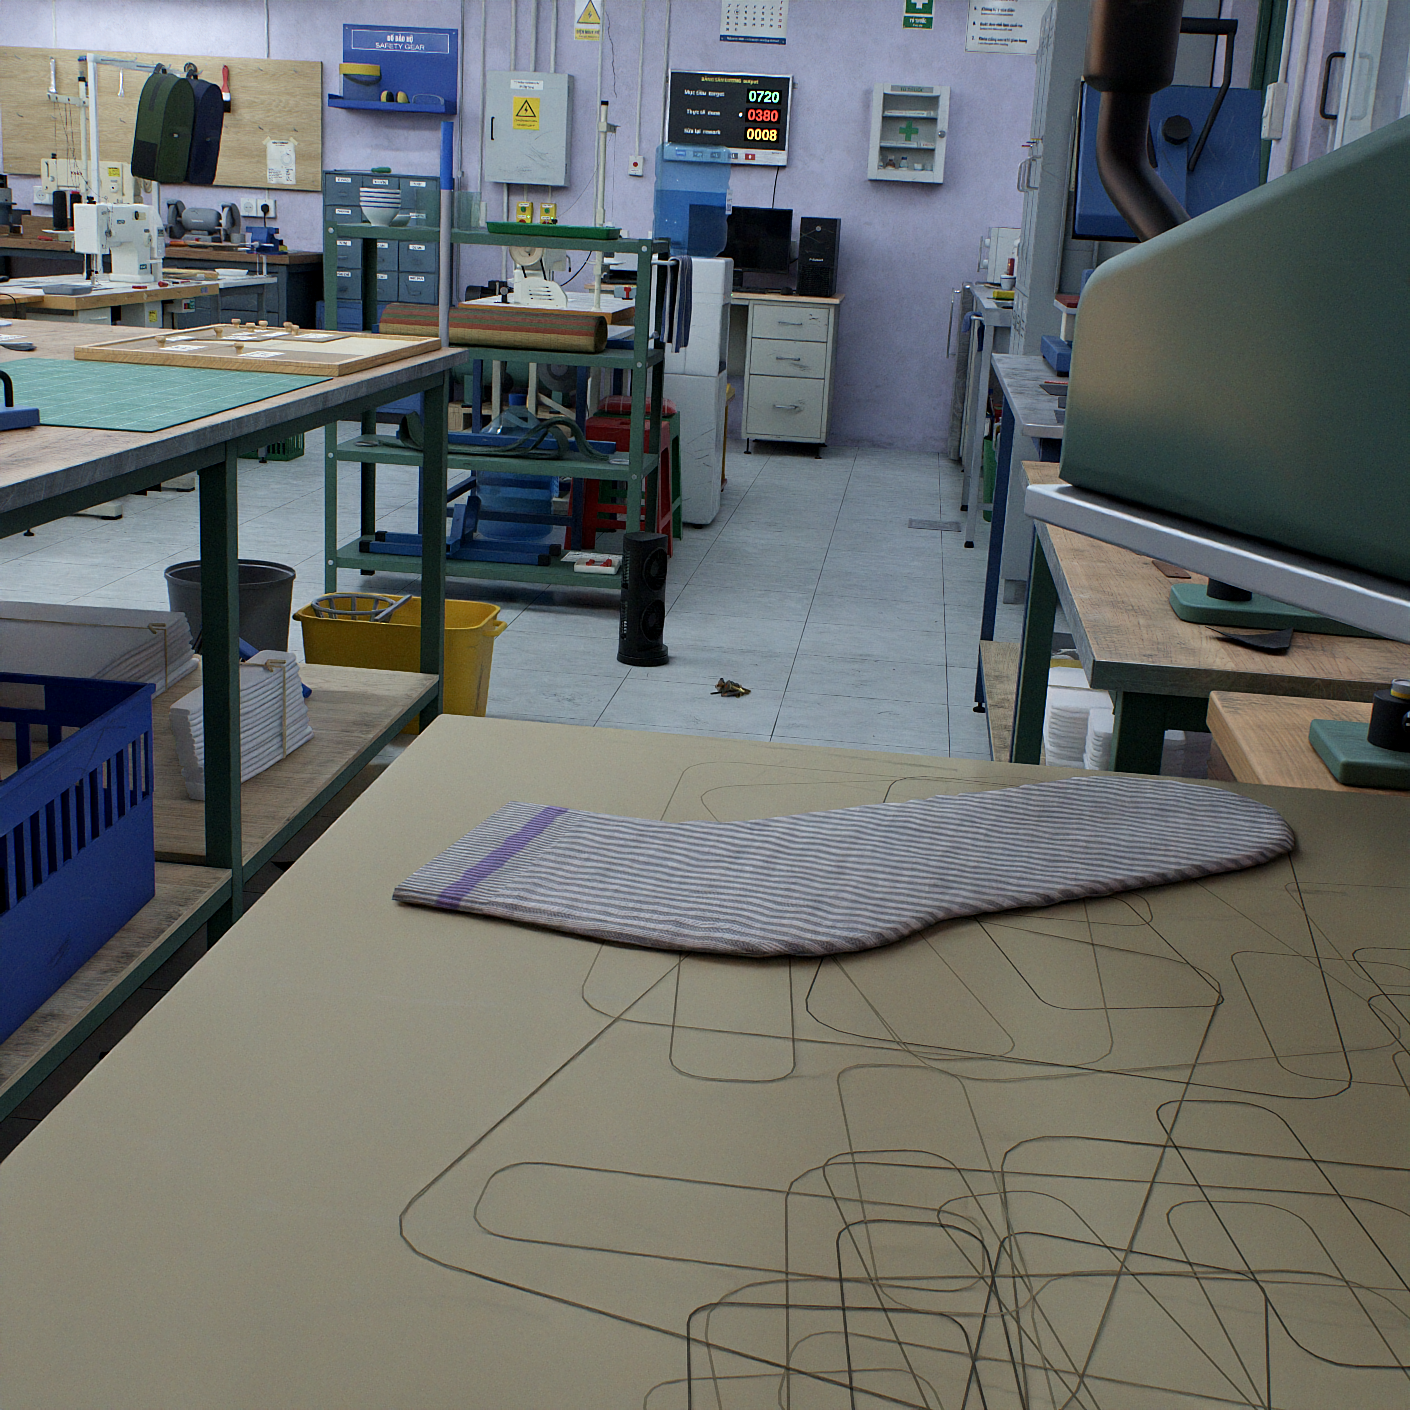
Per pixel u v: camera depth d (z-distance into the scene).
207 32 9.109
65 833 2.488
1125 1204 0.342
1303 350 0.530
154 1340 0.287
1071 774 0.606
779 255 8.831
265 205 9.232
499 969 0.430
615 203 9.082
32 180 9.405
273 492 6.959
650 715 4.245
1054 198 5.358
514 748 0.601
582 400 5.713
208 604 2.520
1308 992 0.442
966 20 8.670
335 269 5.013
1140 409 0.606
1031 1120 0.372
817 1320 0.301
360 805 0.537
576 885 0.474
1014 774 0.603
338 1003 0.407
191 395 2.582
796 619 5.314
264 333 3.510
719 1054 0.393
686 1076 0.383
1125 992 0.437
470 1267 0.311
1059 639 4.298
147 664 3.385
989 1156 0.357
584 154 9.039
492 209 9.162
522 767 0.581
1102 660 1.552
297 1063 0.379
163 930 2.392
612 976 0.429
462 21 8.902
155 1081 0.368
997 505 4.294
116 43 9.177
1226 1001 0.435
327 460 5.154
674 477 6.421
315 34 9.048
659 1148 0.353
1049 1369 0.292
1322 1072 0.401
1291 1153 0.365
